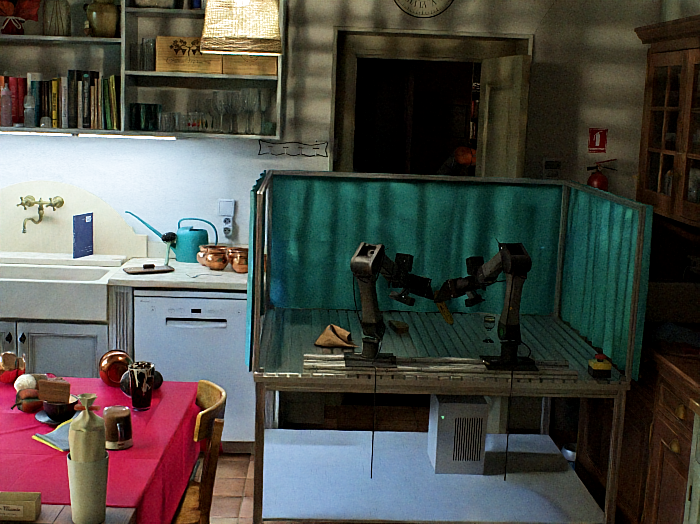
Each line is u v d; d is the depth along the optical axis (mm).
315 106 5183
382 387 3572
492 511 3805
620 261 3790
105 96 4876
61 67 5106
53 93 4860
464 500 3902
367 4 5107
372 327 3600
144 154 5194
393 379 3559
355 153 7881
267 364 3646
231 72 4797
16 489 2546
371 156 7980
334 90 5160
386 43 5457
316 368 3556
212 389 3311
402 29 5114
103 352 4726
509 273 3584
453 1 5119
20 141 5160
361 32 5189
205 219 5261
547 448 4528
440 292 3915
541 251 4634
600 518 3773
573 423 5197
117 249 5241
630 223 3741
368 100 7906
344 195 4554
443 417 4127
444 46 5470
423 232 4592
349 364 3552
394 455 4369
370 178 4547
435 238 4599
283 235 4576
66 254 5200
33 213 5194
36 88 4862
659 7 5159
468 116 10192
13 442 2882
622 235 3788
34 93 4859
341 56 5460
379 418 5582
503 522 3714
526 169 5275
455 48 5474
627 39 5181
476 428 4142
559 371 3593
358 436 4597
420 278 3837
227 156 5210
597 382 3613
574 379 3614
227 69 4794
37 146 5168
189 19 5089
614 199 3812
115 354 3425
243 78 4799
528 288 4676
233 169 5223
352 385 3565
